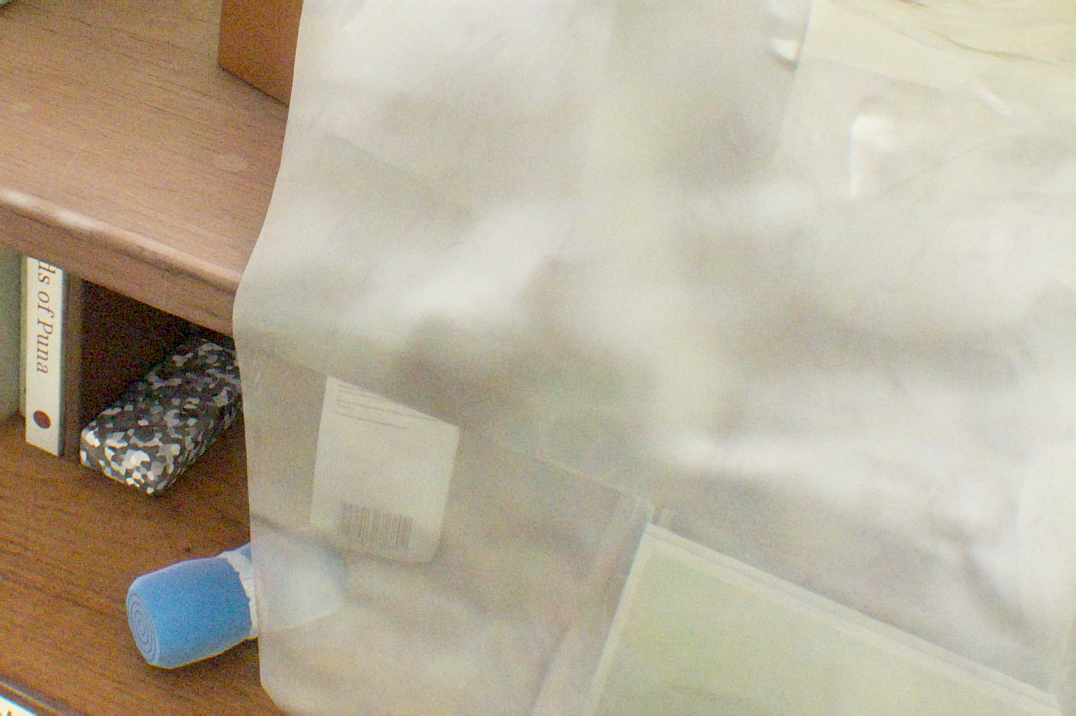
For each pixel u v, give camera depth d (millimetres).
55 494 707
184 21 608
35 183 481
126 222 465
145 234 460
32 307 701
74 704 600
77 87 545
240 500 717
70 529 688
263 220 475
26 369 741
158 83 555
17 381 750
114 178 489
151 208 474
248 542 692
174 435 720
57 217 467
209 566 625
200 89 554
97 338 708
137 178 490
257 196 488
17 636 628
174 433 721
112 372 732
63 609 644
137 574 667
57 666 617
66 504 702
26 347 735
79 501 705
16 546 675
